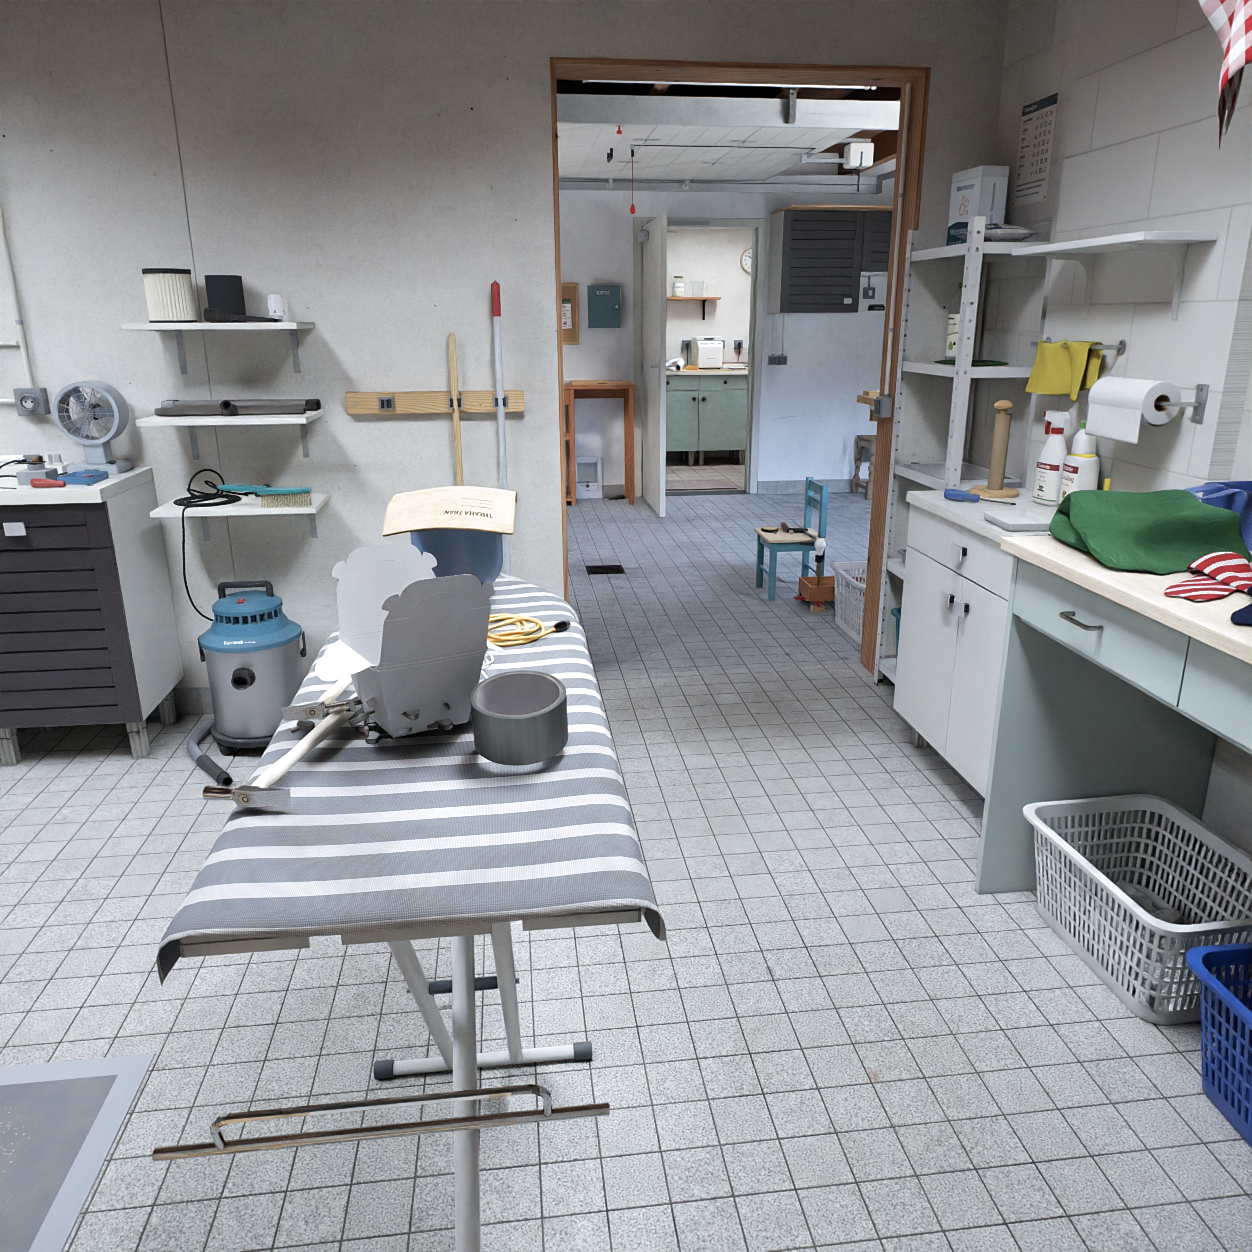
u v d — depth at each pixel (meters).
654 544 6.156
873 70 3.170
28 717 3.030
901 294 3.457
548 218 3.185
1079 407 2.768
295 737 1.127
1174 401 2.310
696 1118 1.740
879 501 3.744
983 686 2.614
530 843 0.904
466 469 3.394
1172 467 2.391
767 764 3.119
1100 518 1.955
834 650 4.182
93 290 3.082
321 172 3.062
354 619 1.148
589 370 7.454
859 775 3.040
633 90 4.984
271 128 3.009
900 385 3.470
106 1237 1.519
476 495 1.632
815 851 2.609
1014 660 2.225
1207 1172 1.626
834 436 7.848
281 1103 1.777
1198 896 2.205
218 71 2.946
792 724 3.423
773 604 4.857
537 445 3.400
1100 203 2.632
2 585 2.902
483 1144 1.687
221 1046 1.917
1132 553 1.887
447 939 2.245
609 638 4.356
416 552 1.185
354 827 0.935
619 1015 1.998
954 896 2.403
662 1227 1.532
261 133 3.010
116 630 2.984
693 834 2.697
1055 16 2.912
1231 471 2.276
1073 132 2.742
